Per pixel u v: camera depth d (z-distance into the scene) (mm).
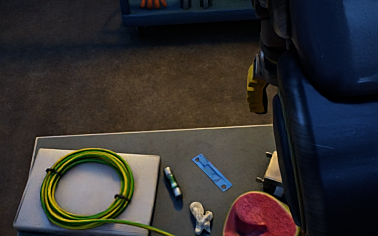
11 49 2123
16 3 2324
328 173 95
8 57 2092
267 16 412
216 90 1919
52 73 2020
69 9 2277
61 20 2230
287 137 106
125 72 2004
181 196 733
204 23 2171
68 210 712
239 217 663
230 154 784
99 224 689
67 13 2259
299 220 112
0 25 2228
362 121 95
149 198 718
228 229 663
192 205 719
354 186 94
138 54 2067
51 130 1832
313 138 96
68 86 1969
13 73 2030
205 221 701
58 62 2059
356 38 94
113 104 1898
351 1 94
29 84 1986
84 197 724
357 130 94
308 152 96
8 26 2221
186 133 815
